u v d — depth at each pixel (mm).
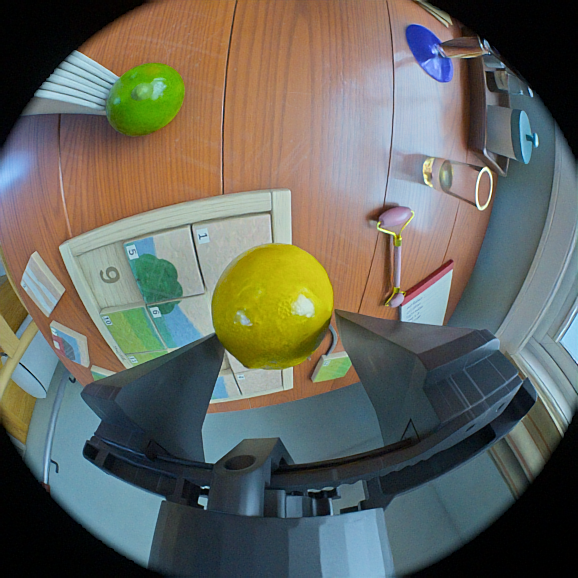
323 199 185
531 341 245
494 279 333
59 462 261
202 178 147
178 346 211
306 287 92
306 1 58
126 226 135
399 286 259
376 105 140
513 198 239
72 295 153
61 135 71
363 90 129
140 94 57
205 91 106
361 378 85
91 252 139
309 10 66
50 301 134
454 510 243
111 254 148
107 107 57
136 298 179
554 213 136
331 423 722
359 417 736
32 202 85
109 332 179
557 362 154
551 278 169
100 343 196
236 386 277
